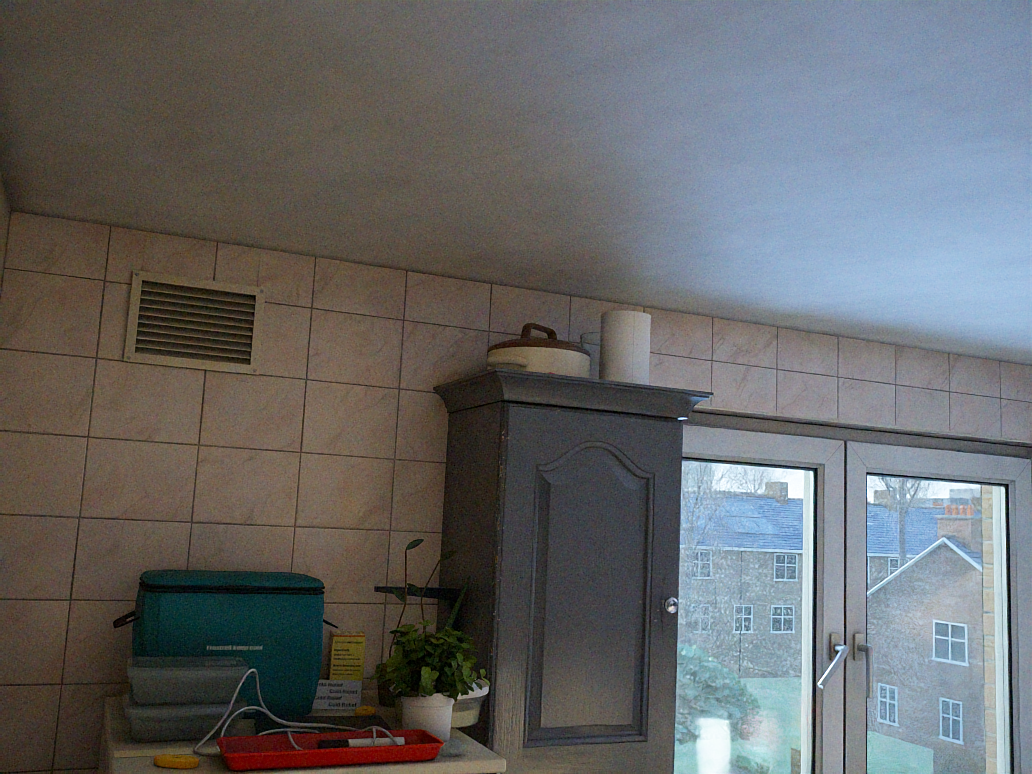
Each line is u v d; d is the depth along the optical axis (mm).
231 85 1243
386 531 2067
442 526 2113
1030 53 1063
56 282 1857
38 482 1810
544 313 2271
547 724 1825
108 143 1467
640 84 1184
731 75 1149
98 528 1843
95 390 1865
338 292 2077
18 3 1063
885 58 1090
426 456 2119
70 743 1787
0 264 1755
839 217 1642
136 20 1088
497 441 1872
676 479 1994
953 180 1448
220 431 1950
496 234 1837
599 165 1458
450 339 2170
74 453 1839
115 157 1525
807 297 2206
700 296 2247
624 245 1868
